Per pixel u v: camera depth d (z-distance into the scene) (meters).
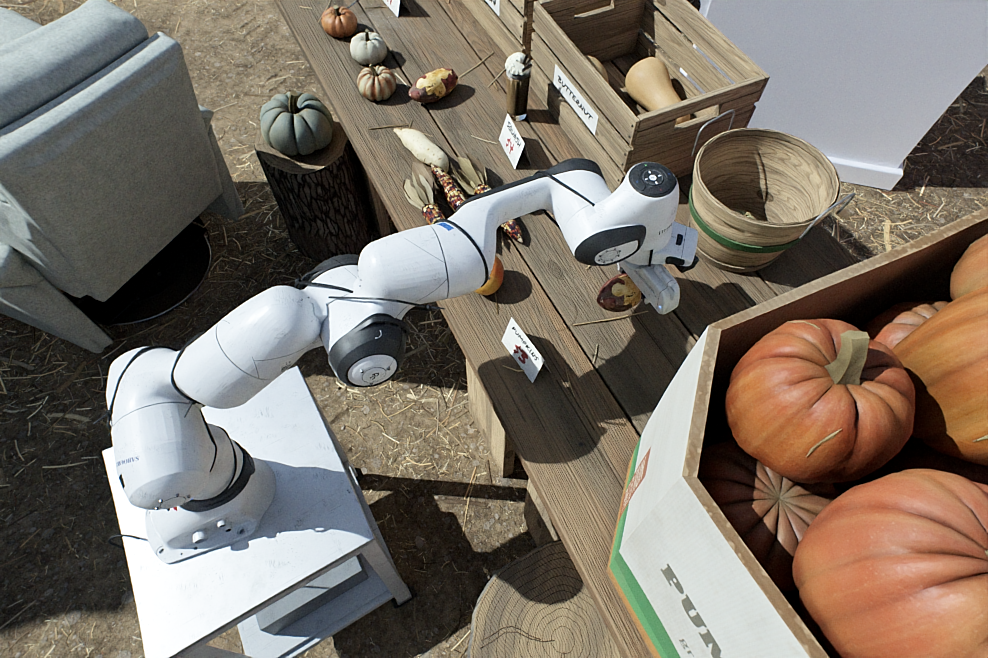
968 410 0.601
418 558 1.835
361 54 1.617
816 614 0.542
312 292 0.882
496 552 1.848
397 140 1.503
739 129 1.264
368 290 0.841
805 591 0.548
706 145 1.233
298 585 1.145
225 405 0.866
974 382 0.586
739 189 1.361
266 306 0.819
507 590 1.310
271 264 2.417
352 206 2.280
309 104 2.011
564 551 1.354
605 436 1.095
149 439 0.857
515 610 1.290
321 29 1.733
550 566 1.337
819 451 0.570
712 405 0.969
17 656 1.724
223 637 1.725
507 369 1.165
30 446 2.012
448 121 1.545
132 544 1.156
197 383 0.841
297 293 0.849
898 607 0.467
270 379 0.871
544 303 1.250
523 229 1.358
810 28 2.279
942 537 0.463
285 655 1.521
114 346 2.207
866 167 2.630
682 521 0.630
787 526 0.640
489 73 1.649
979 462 0.637
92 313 2.234
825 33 2.280
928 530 0.467
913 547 0.469
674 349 1.196
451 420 2.070
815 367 0.577
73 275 1.769
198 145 1.893
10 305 1.832
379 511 1.907
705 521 0.584
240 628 1.551
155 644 1.074
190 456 0.869
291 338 0.828
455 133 1.522
